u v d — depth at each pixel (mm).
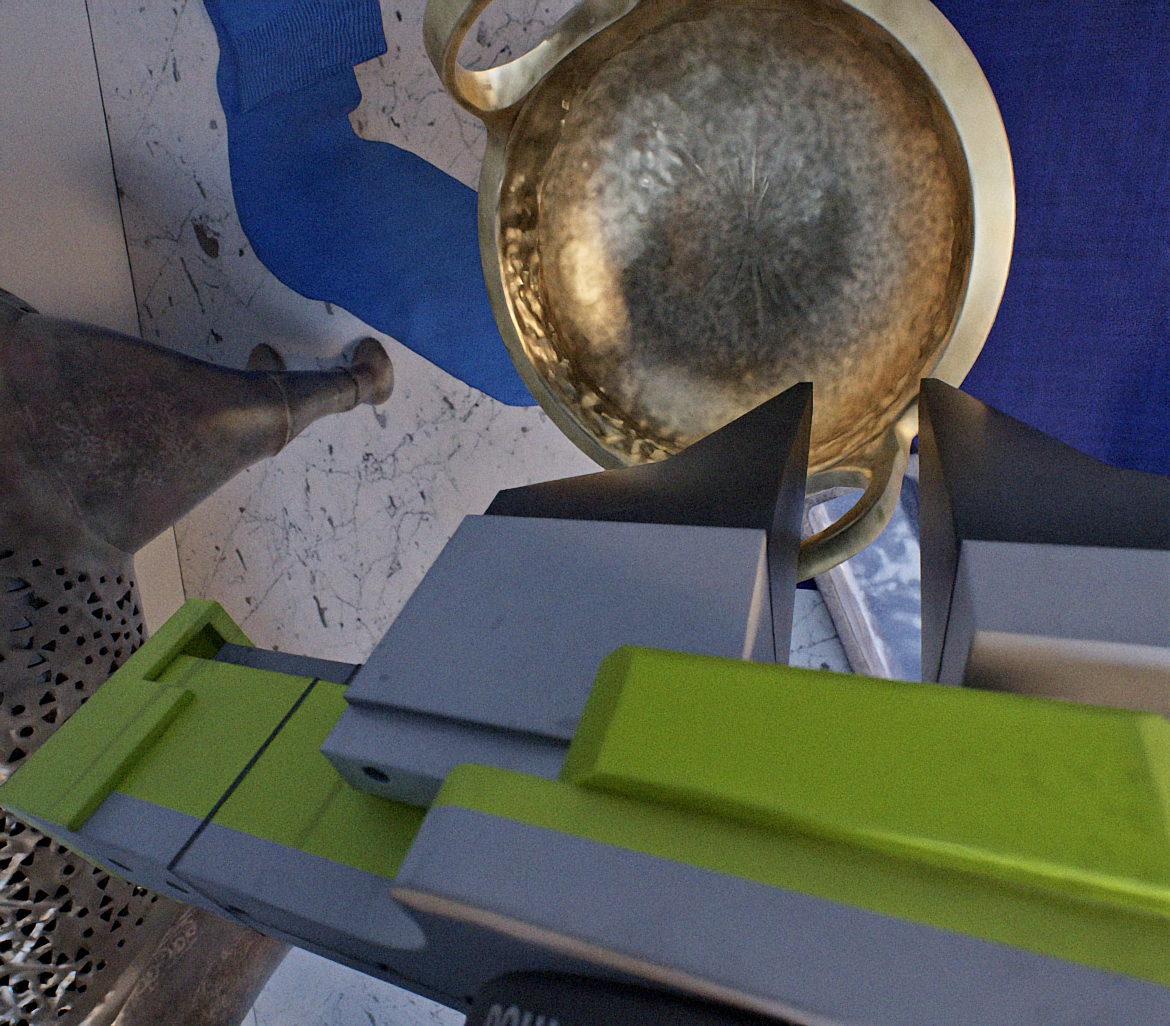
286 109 357
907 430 121
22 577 206
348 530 420
